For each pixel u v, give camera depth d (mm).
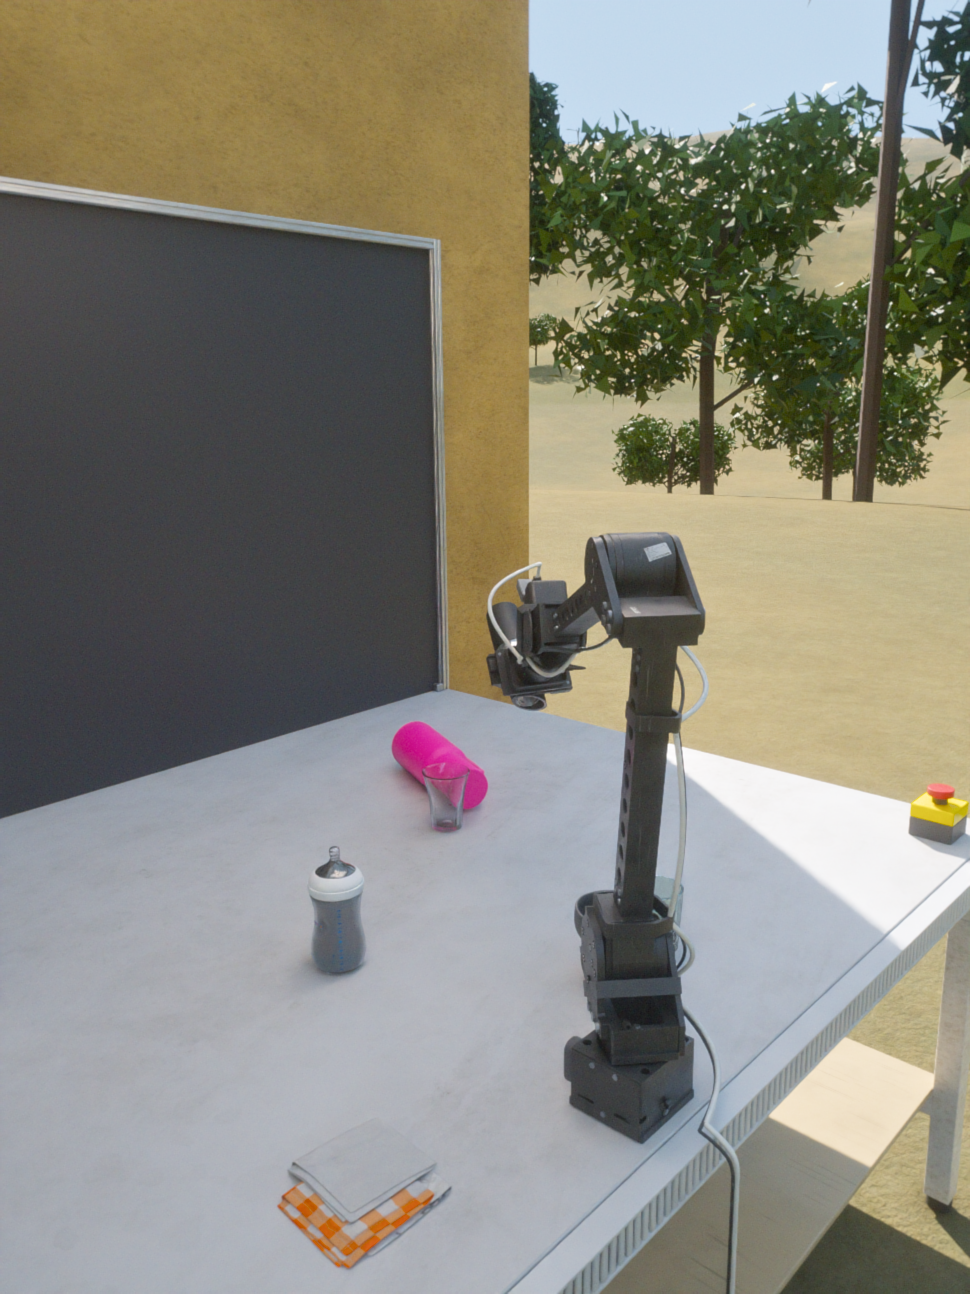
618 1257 937
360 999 1270
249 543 2115
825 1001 1264
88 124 1885
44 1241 920
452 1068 1140
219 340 1996
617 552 969
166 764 2053
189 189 2039
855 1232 1865
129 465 1900
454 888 1550
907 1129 2119
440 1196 957
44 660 1840
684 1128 1050
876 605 7175
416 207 2447
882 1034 2425
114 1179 989
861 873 1588
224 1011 1250
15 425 1743
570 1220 933
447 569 2707
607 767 2041
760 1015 1232
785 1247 1530
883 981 1347
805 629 6483
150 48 1944
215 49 2035
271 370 2091
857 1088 1870
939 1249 1830
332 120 2247
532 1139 1032
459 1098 1092
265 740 2375
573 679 5410
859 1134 1757
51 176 1853
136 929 1444
